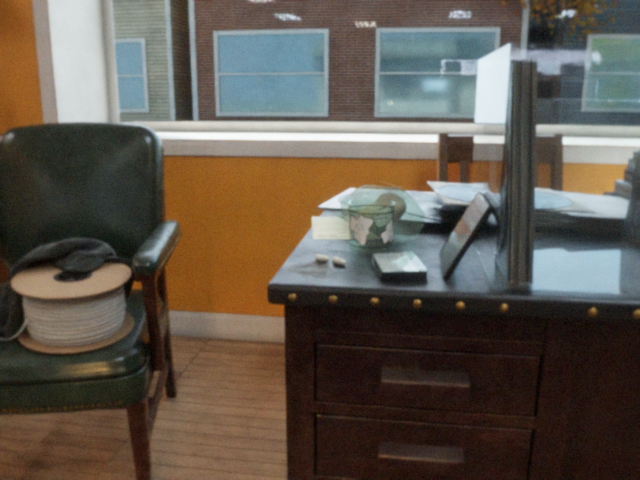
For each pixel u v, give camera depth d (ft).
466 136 6.803
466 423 2.926
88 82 8.708
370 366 2.929
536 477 2.927
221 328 8.355
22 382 4.344
